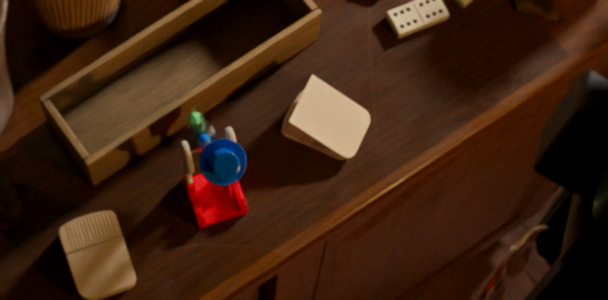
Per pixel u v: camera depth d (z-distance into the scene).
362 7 1.007
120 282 0.899
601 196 0.431
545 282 0.472
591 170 0.454
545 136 0.469
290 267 1.046
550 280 0.467
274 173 0.948
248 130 0.961
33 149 0.947
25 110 0.959
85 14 0.937
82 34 0.976
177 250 0.921
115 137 0.947
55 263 0.913
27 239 0.919
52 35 0.985
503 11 1.012
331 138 0.942
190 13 0.957
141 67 0.971
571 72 0.999
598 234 0.433
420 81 0.983
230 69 0.930
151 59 0.974
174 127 0.946
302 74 0.981
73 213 0.928
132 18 0.994
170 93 0.963
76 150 0.901
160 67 0.972
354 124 0.953
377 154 0.958
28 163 0.942
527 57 0.996
